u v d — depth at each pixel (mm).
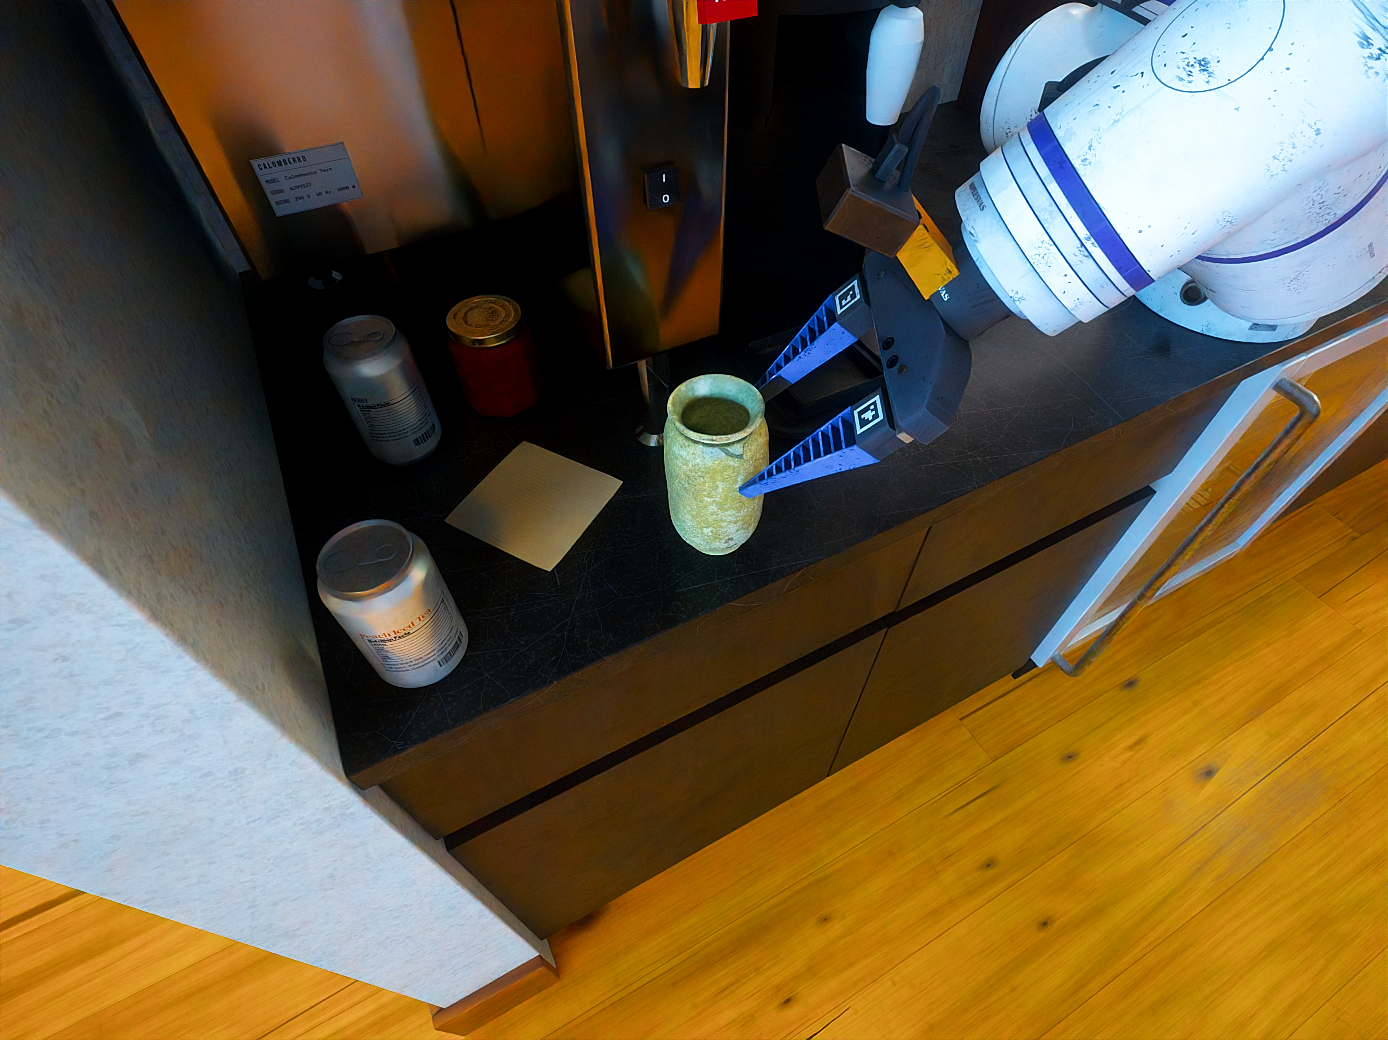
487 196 645
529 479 616
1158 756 1346
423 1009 1093
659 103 407
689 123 424
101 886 403
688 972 1124
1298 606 1559
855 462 417
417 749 473
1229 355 730
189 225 676
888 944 1149
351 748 467
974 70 1072
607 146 410
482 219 658
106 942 1149
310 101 534
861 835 1255
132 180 539
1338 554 1649
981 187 344
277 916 534
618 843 904
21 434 252
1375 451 1558
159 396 406
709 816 1024
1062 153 311
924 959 1135
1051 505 795
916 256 359
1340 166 289
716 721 765
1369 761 1340
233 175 543
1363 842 1248
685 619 529
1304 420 798
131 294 430
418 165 600
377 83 546
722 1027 1079
